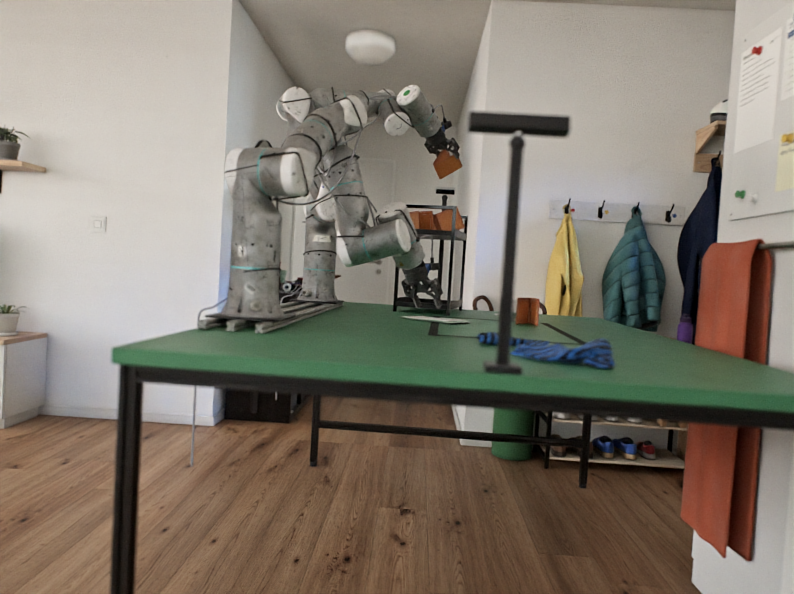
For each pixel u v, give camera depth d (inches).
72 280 141.23
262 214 61.38
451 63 176.05
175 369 43.44
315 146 64.82
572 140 134.41
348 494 103.62
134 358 43.21
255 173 60.98
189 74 138.45
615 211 133.97
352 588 73.37
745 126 72.50
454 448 134.58
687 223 133.93
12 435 125.08
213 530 86.82
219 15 137.71
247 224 61.26
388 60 176.68
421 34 155.83
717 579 73.59
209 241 139.74
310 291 95.56
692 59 132.84
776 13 67.42
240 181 61.51
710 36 132.52
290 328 62.99
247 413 147.36
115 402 141.96
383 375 42.06
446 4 137.55
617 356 55.66
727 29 132.34
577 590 76.07
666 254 134.62
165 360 43.06
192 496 98.73
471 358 48.58
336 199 73.13
